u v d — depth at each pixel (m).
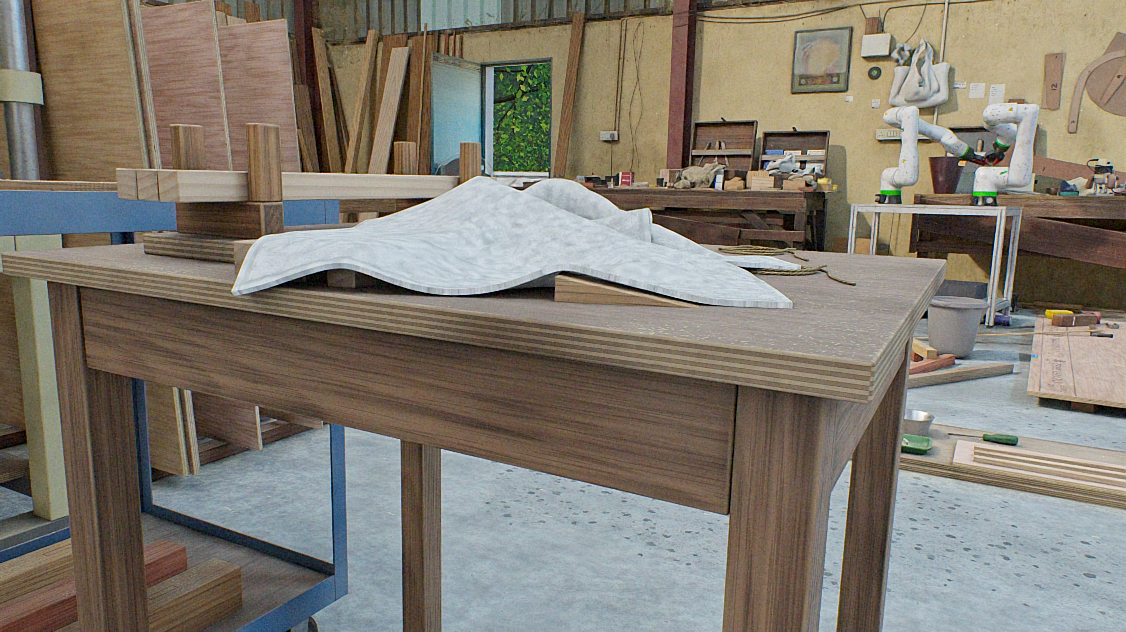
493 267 0.586
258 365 0.582
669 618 1.491
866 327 0.426
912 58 6.337
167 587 1.139
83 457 0.711
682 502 0.428
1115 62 5.748
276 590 1.273
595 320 0.428
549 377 0.458
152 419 2.054
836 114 6.719
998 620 1.514
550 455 0.466
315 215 1.170
